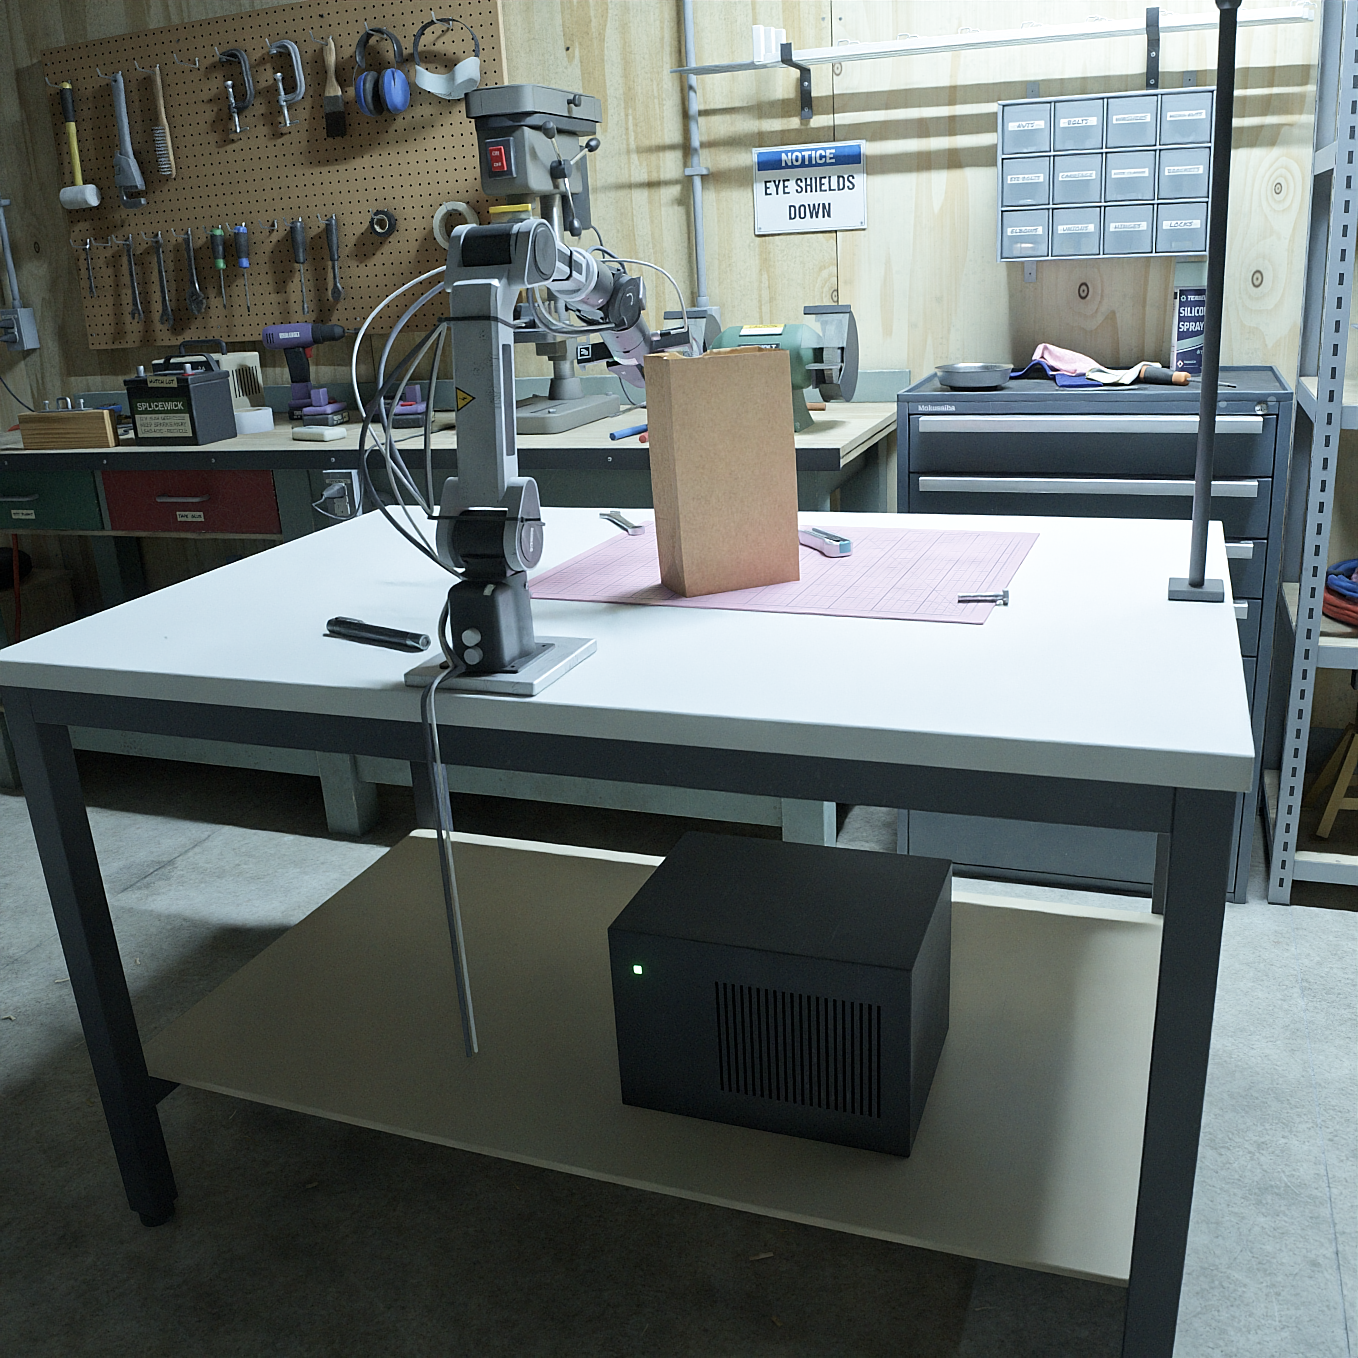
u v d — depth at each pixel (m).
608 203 2.901
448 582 1.693
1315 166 2.320
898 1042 1.413
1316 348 2.470
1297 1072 1.923
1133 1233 1.234
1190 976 1.085
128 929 2.574
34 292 3.571
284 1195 1.797
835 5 2.593
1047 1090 1.560
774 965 1.438
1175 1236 1.172
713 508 1.515
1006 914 1.974
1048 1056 1.625
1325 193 2.377
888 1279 1.589
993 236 2.632
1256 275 2.479
